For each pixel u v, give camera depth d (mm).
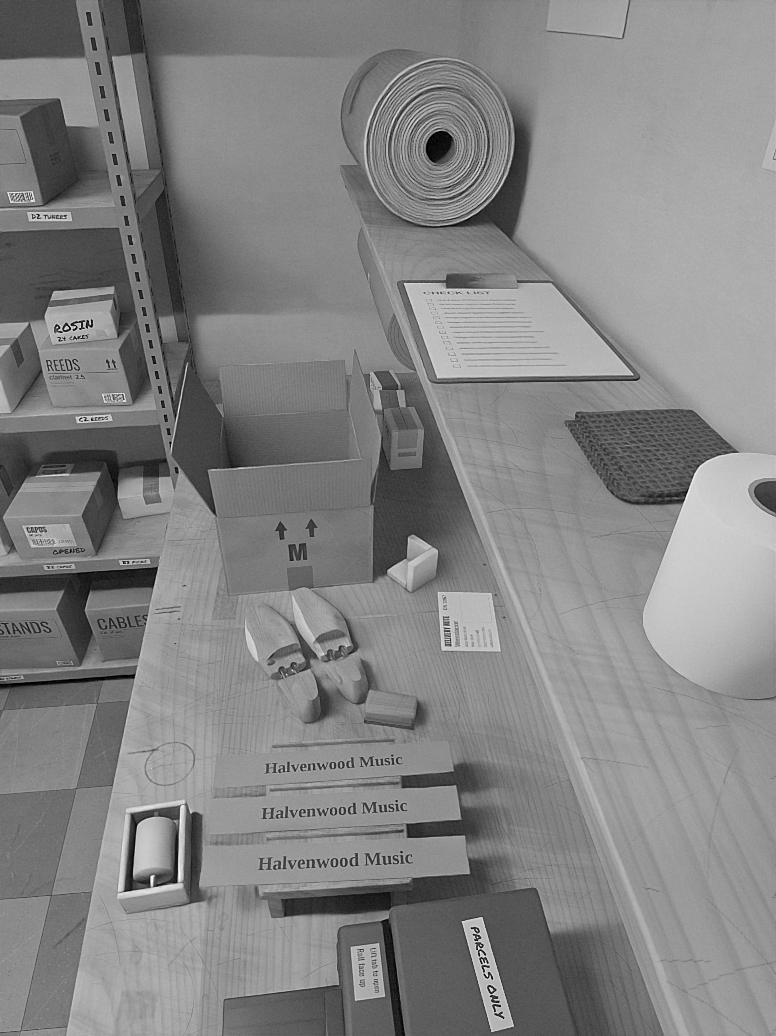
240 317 1878
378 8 1464
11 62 1428
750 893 275
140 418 1565
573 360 701
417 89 1015
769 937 260
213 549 1345
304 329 1926
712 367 663
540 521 481
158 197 1636
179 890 775
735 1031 234
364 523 1184
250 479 1070
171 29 1436
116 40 1433
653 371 779
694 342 691
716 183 631
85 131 1537
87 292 1568
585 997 732
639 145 768
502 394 642
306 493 1113
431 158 1131
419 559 1231
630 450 546
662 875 281
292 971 748
